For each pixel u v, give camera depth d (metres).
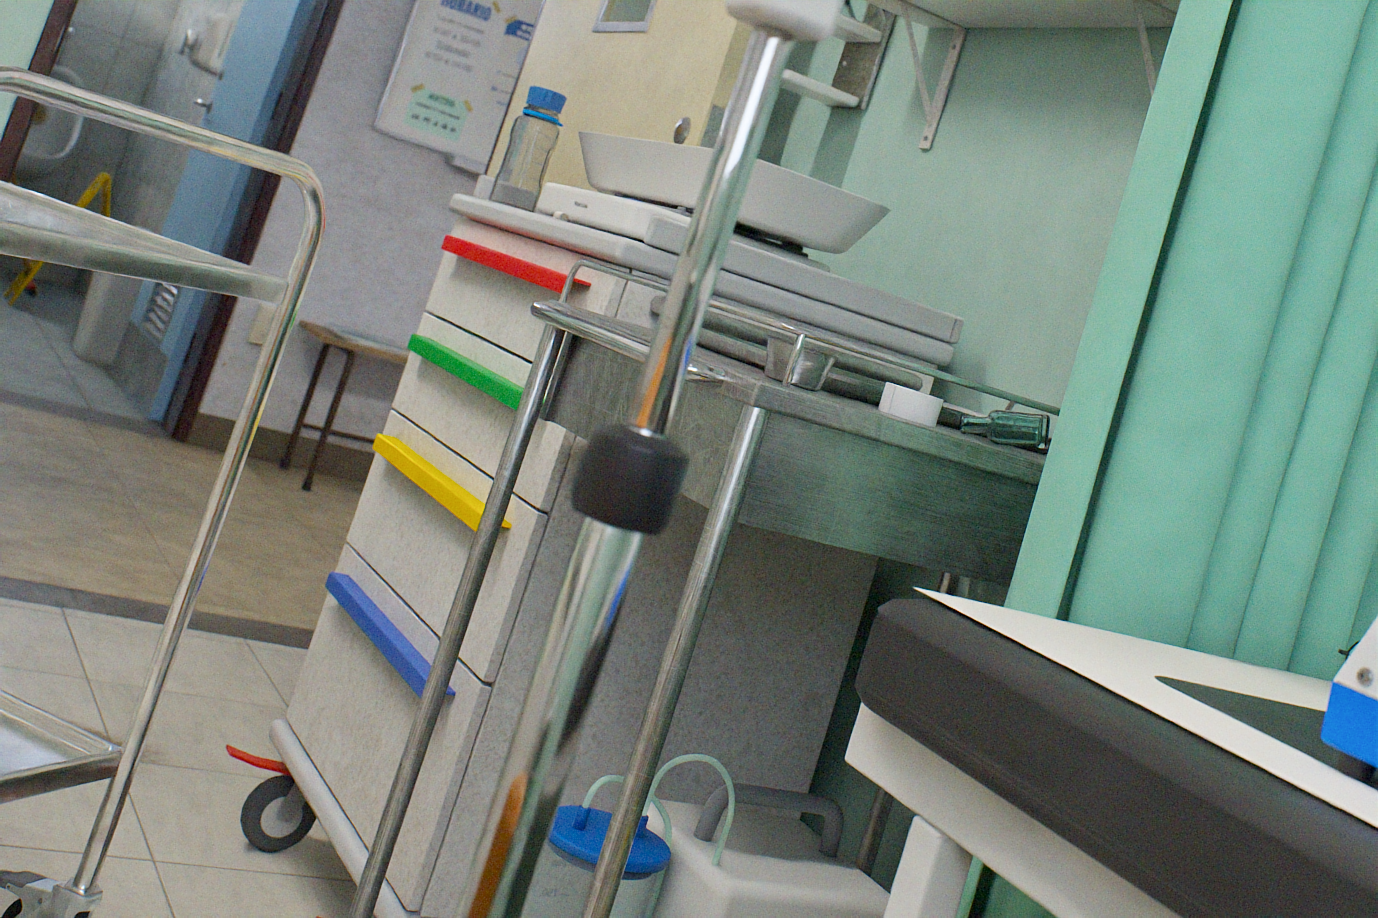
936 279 2.217
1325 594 1.342
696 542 1.909
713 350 1.616
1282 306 1.318
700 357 1.380
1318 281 1.321
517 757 0.690
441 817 1.777
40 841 2.032
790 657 1.979
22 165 7.718
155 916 1.932
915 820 0.990
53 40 2.927
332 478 5.139
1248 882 0.753
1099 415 1.285
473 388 2.083
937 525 1.416
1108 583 1.254
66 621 2.920
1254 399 1.308
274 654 3.109
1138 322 1.285
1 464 3.946
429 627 1.970
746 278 1.915
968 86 2.302
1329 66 1.302
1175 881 0.786
